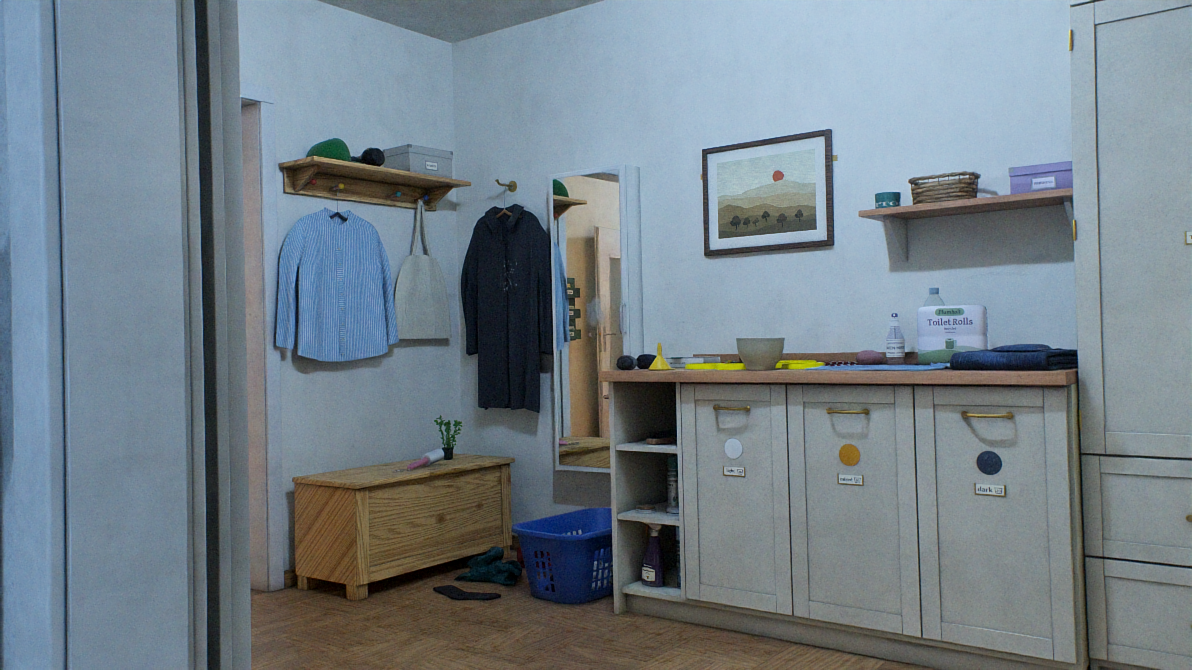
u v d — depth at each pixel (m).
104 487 0.900
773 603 3.210
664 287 4.220
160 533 0.940
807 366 3.267
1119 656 2.686
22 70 0.889
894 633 2.992
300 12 4.266
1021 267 3.355
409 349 4.701
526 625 3.476
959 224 3.477
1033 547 2.741
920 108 3.558
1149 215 2.640
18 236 0.897
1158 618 2.636
